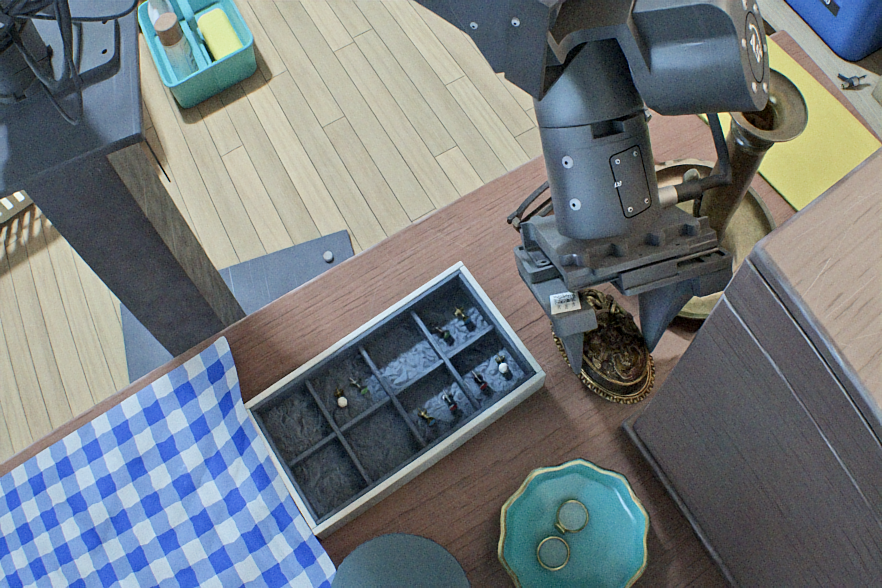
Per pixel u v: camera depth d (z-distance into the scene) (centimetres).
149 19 173.4
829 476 26.4
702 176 53.3
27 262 151.3
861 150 54.4
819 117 55.8
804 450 27.5
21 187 55.6
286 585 42.6
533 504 43.6
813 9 140.8
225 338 48.7
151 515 44.5
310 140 161.4
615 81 34.8
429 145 159.7
